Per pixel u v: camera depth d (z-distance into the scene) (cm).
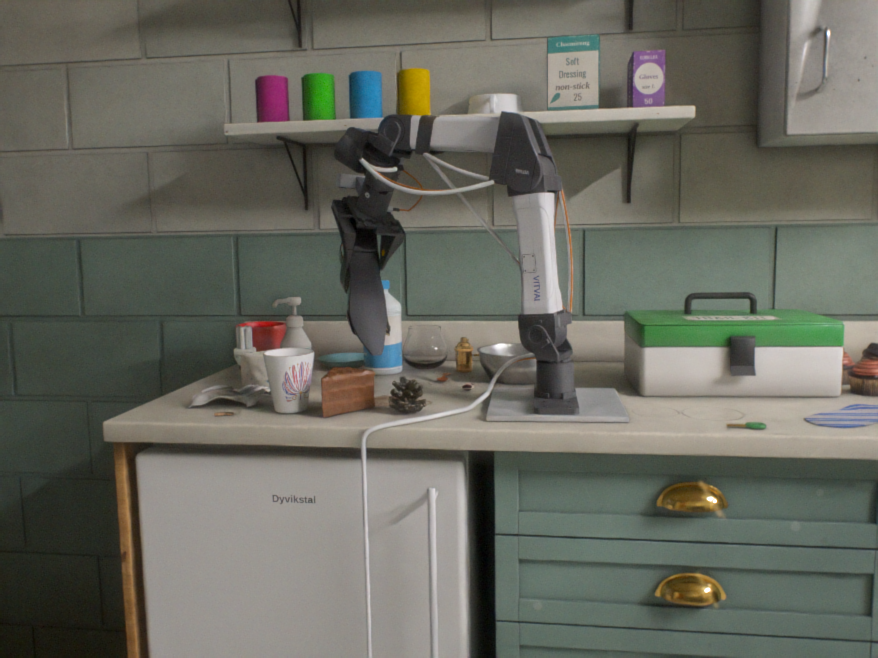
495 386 152.4
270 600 132.0
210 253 189.3
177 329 192.9
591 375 161.6
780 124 149.9
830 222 168.5
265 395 148.0
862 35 143.0
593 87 156.4
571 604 126.1
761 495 120.4
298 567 130.5
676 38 168.1
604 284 176.6
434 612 123.3
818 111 145.6
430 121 134.8
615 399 134.6
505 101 161.7
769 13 157.8
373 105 162.6
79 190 192.3
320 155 182.5
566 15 170.8
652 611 124.3
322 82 163.3
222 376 167.9
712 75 168.0
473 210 136.0
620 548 123.8
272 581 131.5
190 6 182.7
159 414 134.2
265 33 180.9
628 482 123.2
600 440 118.1
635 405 134.4
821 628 120.7
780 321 138.5
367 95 162.0
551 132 168.9
